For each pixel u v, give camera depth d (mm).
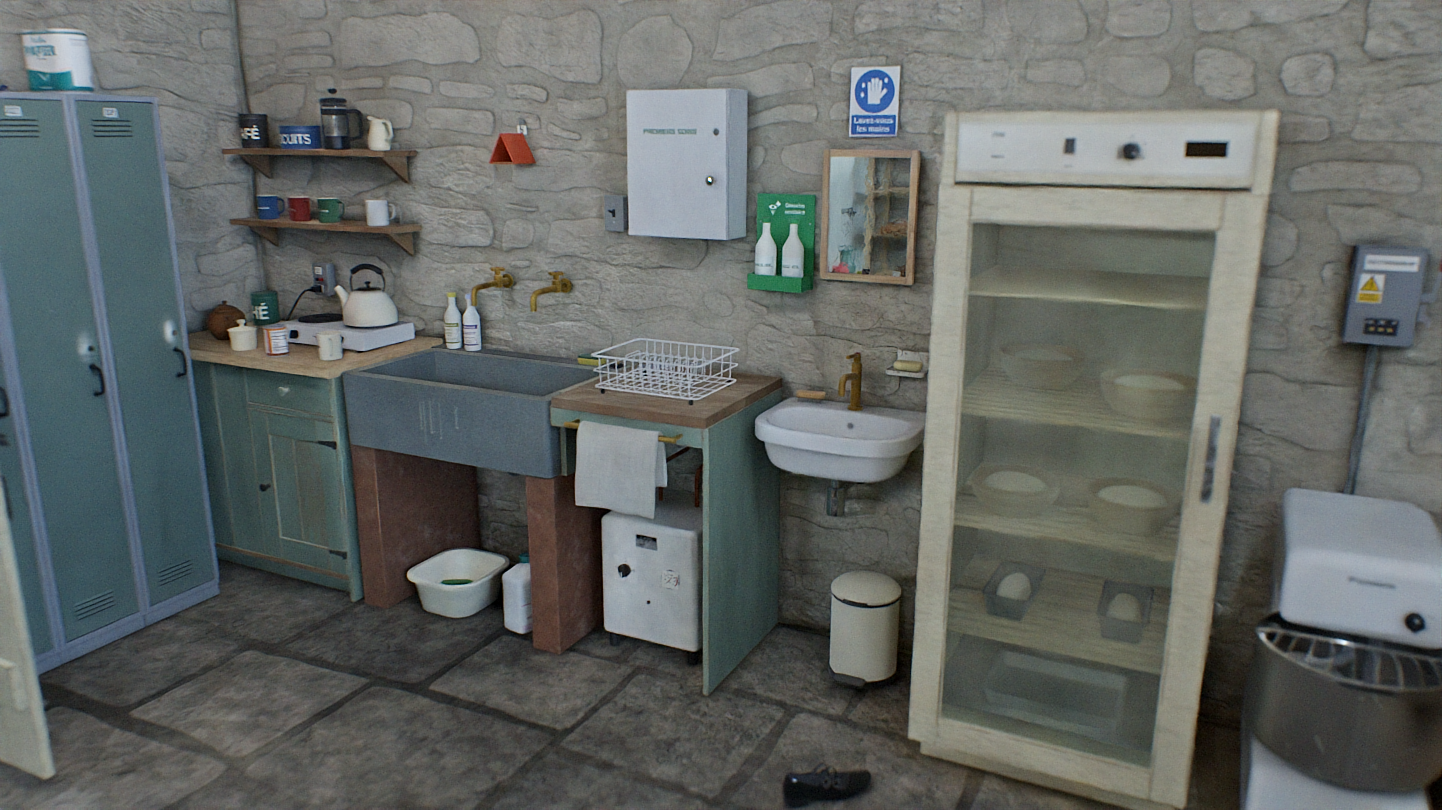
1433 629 2213
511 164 3749
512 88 3671
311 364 3613
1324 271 2692
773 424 3240
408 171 3965
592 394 3218
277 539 3948
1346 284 2678
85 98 3226
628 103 3307
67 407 3288
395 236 3940
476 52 3707
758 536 3421
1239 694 3034
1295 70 2618
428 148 3907
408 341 4009
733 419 3132
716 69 3324
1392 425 2709
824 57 3157
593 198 3637
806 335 3392
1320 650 2557
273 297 4315
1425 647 2241
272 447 3850
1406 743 2181
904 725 3052
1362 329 2602
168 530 3662
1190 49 2724
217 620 3693
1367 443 2744
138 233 3434
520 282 3847
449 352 3911
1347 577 2264
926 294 3181
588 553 3540
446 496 4001
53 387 3241
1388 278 2553
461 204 3900
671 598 3343
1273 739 2336
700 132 3218
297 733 3008
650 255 3572
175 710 3124
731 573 3255
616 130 3533
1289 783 2362
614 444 3043
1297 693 2267
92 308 3324
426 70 3832
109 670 3351
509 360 3791
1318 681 2224
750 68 3271
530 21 3581
